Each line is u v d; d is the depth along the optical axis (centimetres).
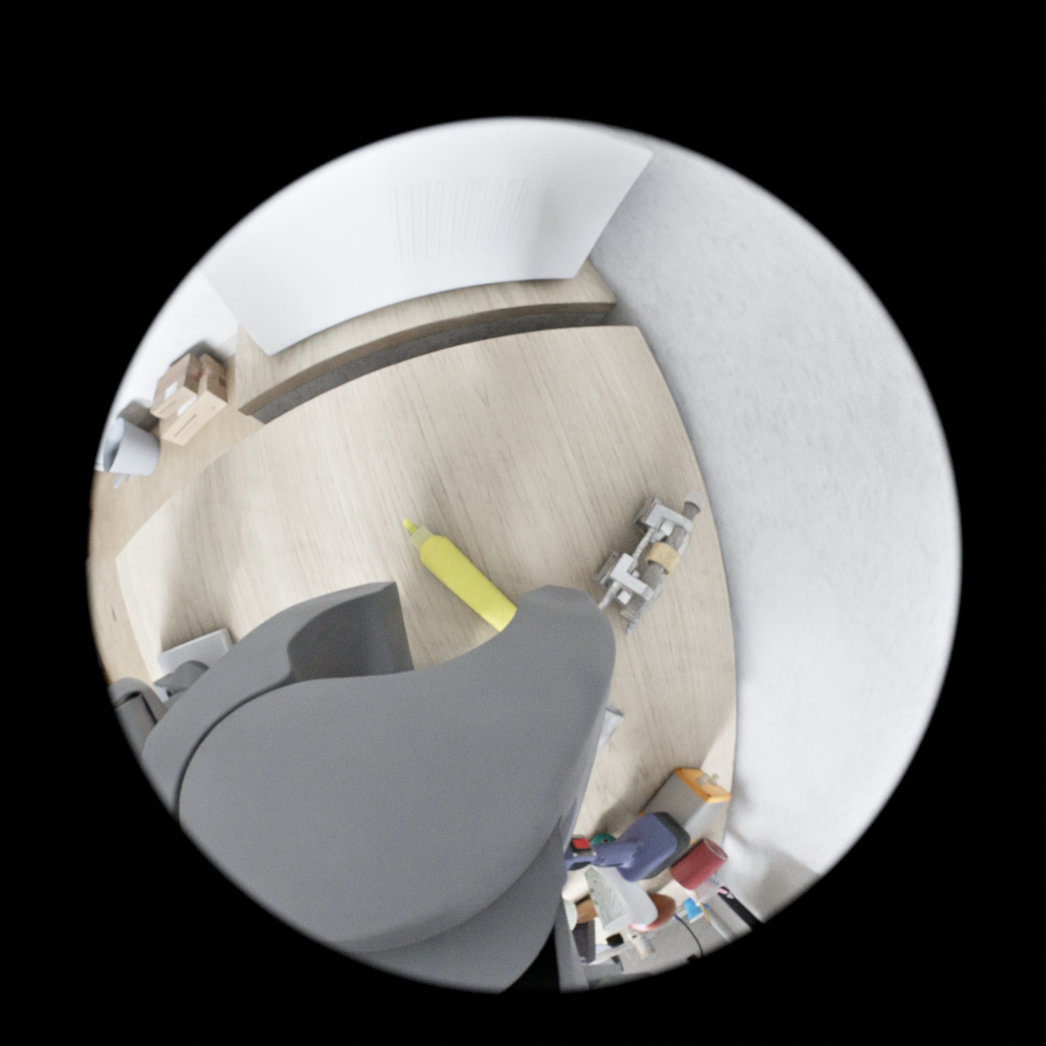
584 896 28.1
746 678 31.2
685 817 22.2
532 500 22.2
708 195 8.3
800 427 15.8
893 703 9.5
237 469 16.2
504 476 21.6
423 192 8.8
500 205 12.0
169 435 49.9
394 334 21.5
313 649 6.0
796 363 13.2
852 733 14.0
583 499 23.2
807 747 20.5
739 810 34.9
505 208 12.4
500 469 21.5
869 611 13.1
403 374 19.2
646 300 23.3
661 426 24.8
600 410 23.2
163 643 13.8
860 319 5.9
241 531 16.7
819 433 14.2
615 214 17.5
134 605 12.2
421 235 13.1
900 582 9.8
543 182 10.0
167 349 32.8
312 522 18.4
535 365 21.7
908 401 5.5
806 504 17.9
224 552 16.2
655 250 17.6
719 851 29.6
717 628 27.9
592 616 7.2
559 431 22.4
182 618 14.8
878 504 10.9
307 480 18.0
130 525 51.3
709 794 22.4
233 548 16.5
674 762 28.2
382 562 19.8
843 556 15.3
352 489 19.0
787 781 23.3
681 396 26.9
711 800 21.7
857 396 9.6
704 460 28.1
